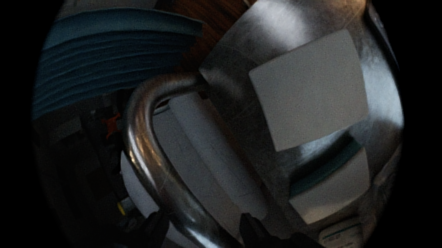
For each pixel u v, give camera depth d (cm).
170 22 54.0
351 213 5.1
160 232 5.4
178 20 58.3
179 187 6.0
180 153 37.2
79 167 147.4
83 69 29.2
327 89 5.2
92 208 125.9
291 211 11.5
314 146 8.6
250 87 10.8
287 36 7.4
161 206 5.2
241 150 63.3
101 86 46.7
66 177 72.4
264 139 11.5
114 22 27.7
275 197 14.9
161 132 36.0
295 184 9.9
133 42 45.8
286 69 6.5
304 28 6.3
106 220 141.2
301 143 7.2
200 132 34.8
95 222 103.2
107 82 50.7
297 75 6.2
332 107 5.2
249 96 11.1
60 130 71.6
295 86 6.5
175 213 5.2
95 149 216.8
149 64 72.6
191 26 67.6
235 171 34.5
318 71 5.3
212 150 34.4
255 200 33.6
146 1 93.5
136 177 34.2
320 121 6.0
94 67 35.4
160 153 6.4
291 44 7.5
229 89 12.0
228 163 34.5
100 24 21.8
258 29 8.5
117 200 203.1
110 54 39.8
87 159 181.4
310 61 5.4
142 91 7.3
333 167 6.5
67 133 87.4
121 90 153.8
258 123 11.4
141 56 63.2
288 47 7.7
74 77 24.2
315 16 5.1
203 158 35.9
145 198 33.3
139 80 78.3
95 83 42.7
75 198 74.8
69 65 18.3
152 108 7.8
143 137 6.0
